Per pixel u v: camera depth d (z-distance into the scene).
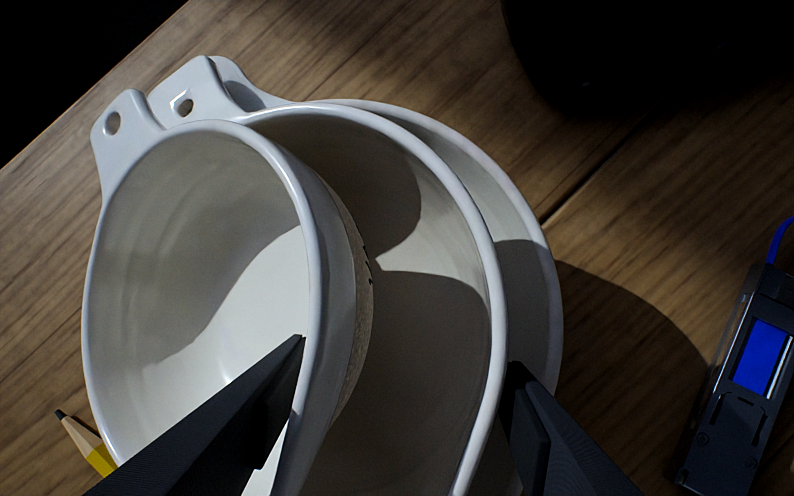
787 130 0.175
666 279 0.169
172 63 0.200
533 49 0.171
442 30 0.193
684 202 0.174
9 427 0.178
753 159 0.174
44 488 0.174
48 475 0.174
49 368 0.181
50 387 0.180
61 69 1.271
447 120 0.186
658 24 0.170
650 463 0.159
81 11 1.298
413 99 0.189
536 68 0.173
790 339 0.156
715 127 0.177
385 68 0.192
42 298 0.186
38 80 1.270
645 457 0.160
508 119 0.184
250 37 0.199
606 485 0.061
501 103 0.186
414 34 0.194
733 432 0.151
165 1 1.282
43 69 1.275
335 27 0.197
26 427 0.178
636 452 0.160
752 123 0.177
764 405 0.152
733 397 0.153
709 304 0.167
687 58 0.167
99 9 1.294
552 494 0.074
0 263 0.190
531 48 0.172
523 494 0.161
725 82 0.180
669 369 0.164
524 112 0.184
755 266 0.164
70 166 0.195
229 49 0.199
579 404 0.164
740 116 0.177
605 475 0.063
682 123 0.179
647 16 0.171
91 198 0.192
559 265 0.173
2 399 0.181
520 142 0.182
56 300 0.186
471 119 0.186
